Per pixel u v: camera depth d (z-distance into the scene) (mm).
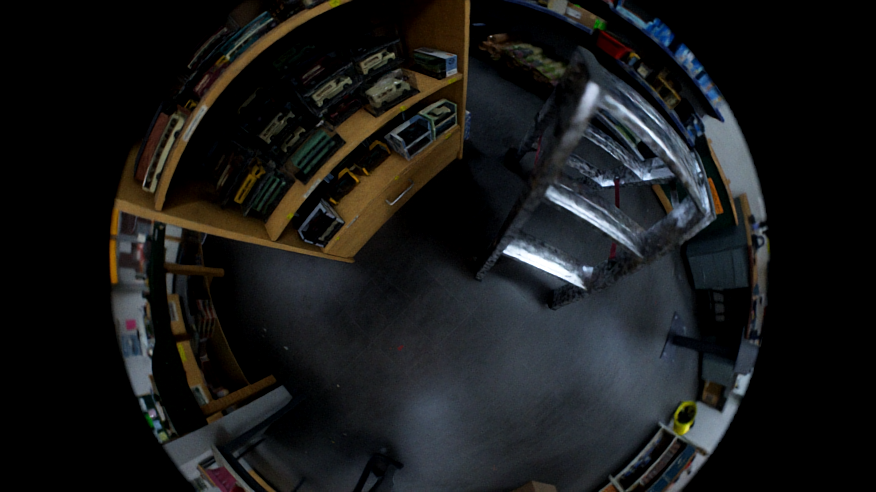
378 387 845
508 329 830
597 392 748
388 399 836
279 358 894
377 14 181
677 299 719
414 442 802
